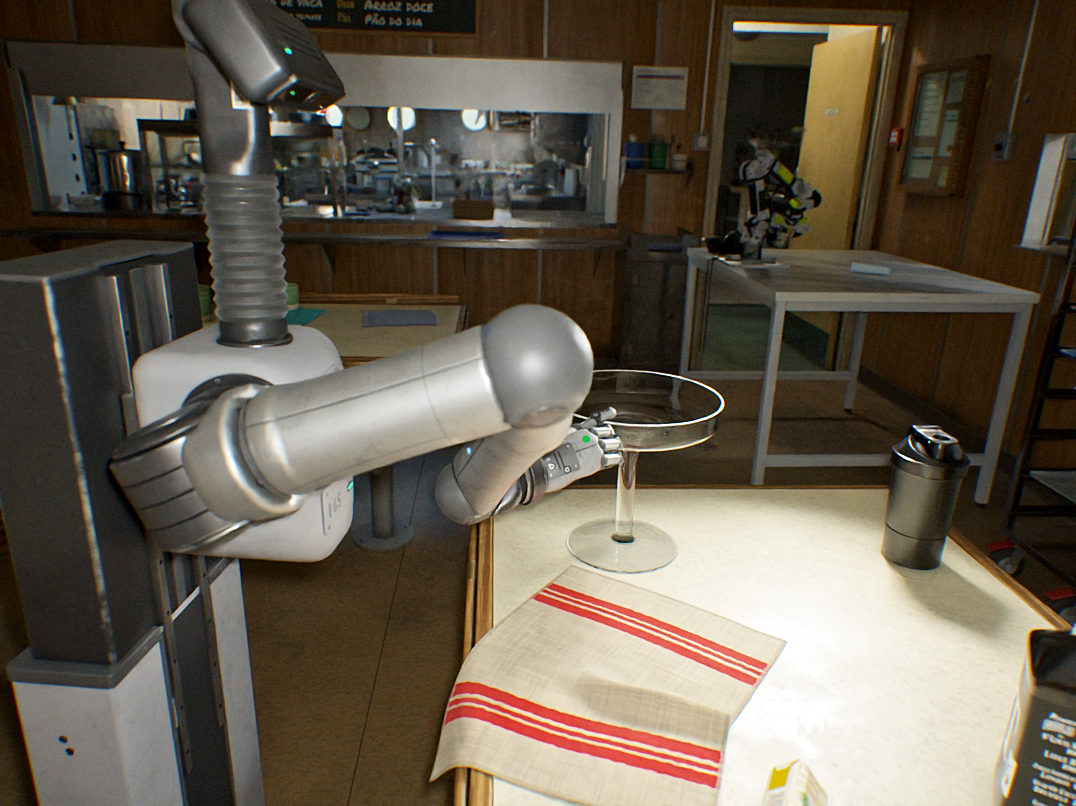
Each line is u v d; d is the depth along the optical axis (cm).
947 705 83.1
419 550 260.3
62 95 408.5
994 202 342.3
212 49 56.5
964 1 365.7
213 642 90.8
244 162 66.7
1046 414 309.6
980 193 352.1
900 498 108.4
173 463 55.8
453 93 415.8
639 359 423.6
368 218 429.1
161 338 78.3
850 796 71.1
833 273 311.1
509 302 449.1
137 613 76.8
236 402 57.2
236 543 72.7
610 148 425.6
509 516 122.5
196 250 424.9
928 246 393.4
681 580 105.6
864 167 462.0
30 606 72.4
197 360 67.7
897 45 415.7
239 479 54.9
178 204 435.3
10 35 392.3
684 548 114.1
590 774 72.3
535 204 659.5
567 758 74.2
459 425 54.7
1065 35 301.4
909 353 410.4
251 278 69.3
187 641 85.7
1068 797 63.5
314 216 430.9
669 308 415.4
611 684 81.6
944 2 381.8
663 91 416.8
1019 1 327.8
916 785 72.5
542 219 450.1
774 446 360.0
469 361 53.7
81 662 73.9
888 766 74.6
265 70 56.8
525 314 54.2
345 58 405.1
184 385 67.4
